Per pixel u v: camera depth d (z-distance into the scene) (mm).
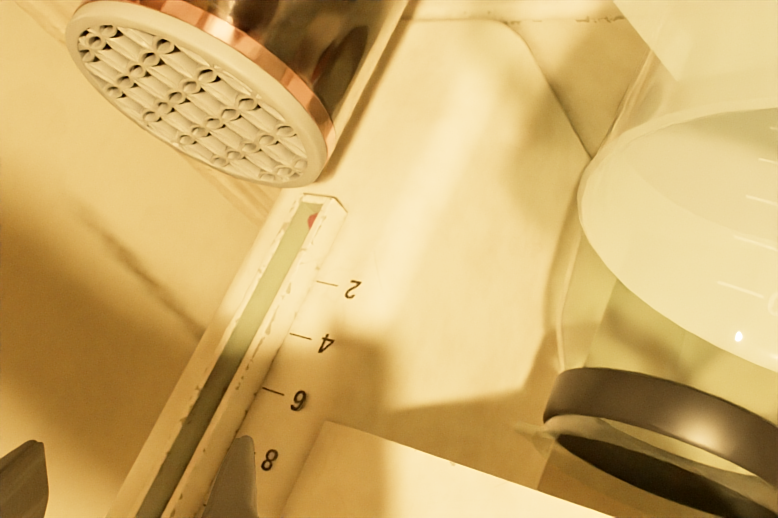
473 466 414
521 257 422
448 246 375
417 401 373
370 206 371
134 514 332
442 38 404
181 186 591
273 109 293
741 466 306
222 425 337
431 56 401
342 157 395
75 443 558
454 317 385
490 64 388
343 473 311
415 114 386
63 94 512
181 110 325
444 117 378
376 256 356
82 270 541
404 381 364
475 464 416
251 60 277
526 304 432
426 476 294
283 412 338
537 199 426
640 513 551
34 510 167
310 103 292
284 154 322
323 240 365
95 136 533
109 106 538
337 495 307
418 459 299
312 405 335
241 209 605
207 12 275
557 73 417
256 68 278
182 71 294
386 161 380
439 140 374
